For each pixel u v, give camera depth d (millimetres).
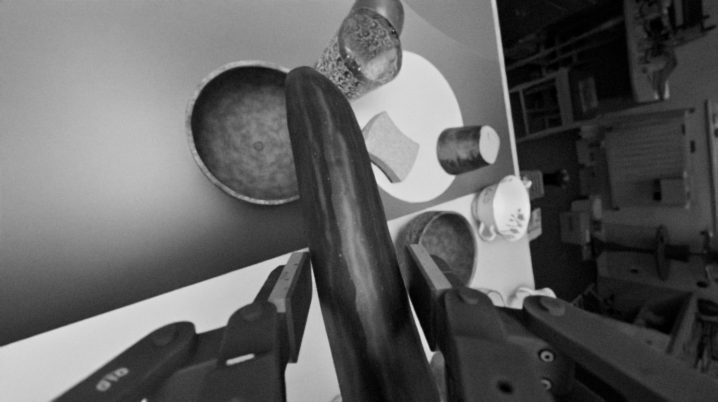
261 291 86
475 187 505
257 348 55
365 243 97
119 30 233
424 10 445
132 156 235
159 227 244
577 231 2450
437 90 456
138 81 239
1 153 195
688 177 2304
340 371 90
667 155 2380
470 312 63
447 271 93
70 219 213
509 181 474
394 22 317
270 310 68
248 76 235
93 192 221
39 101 206
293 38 319
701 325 2373
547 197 2446
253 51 294
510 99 2150
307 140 115
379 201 115
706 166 2277
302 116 120
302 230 317
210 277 264
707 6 2113
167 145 249
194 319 258
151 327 240
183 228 253
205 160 230
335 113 119
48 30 210
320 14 340
